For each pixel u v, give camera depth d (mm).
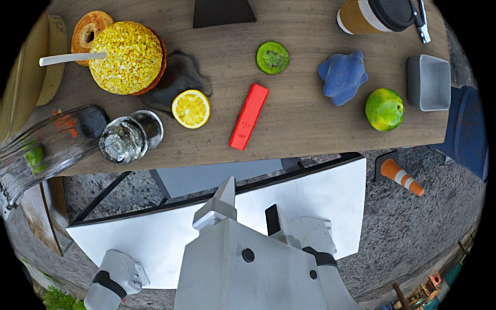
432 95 229
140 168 287
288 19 202
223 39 214
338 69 205
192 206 423
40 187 926
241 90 241
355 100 245
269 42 212
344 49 216
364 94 241
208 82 236
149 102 245
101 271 426
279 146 274
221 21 197
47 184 1236
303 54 221
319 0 188
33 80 134
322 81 235
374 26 140
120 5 182
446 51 188
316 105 249
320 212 437
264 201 419
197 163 284
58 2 148
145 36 154
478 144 437
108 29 134
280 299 64
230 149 275
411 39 196
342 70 204
